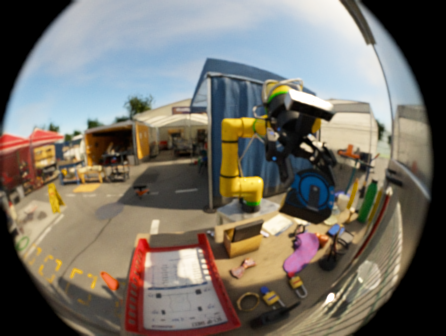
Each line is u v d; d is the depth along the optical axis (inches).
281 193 96.91
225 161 30.49
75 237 31.73
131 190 103.12
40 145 108.29
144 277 9.80
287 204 5.13
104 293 14.83
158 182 126.55
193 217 70.91
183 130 449.87
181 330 4.08
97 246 34.52
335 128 208.26
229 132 27.96
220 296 8.65
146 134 241.54
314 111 5.64
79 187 92.81
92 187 98.83
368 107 51.17
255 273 11.50
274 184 88.78
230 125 27.55
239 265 13.09
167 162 227.37
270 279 10.17
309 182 5.44
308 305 4.84
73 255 21.15
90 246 32.28
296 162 91.37
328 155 6.72
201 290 9.34
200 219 69.16
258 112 73.10
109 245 38.41
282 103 8.52
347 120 159.44
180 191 106.41
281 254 13.75
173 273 11.32
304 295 6.24
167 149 446.37
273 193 91.89
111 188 103.06
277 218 22.41
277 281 9.62
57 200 45.21
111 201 78.80
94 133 181.61
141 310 5.22
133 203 81.06
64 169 132.19
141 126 212.13
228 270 12.42
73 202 61.83
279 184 91.68
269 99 10.47
